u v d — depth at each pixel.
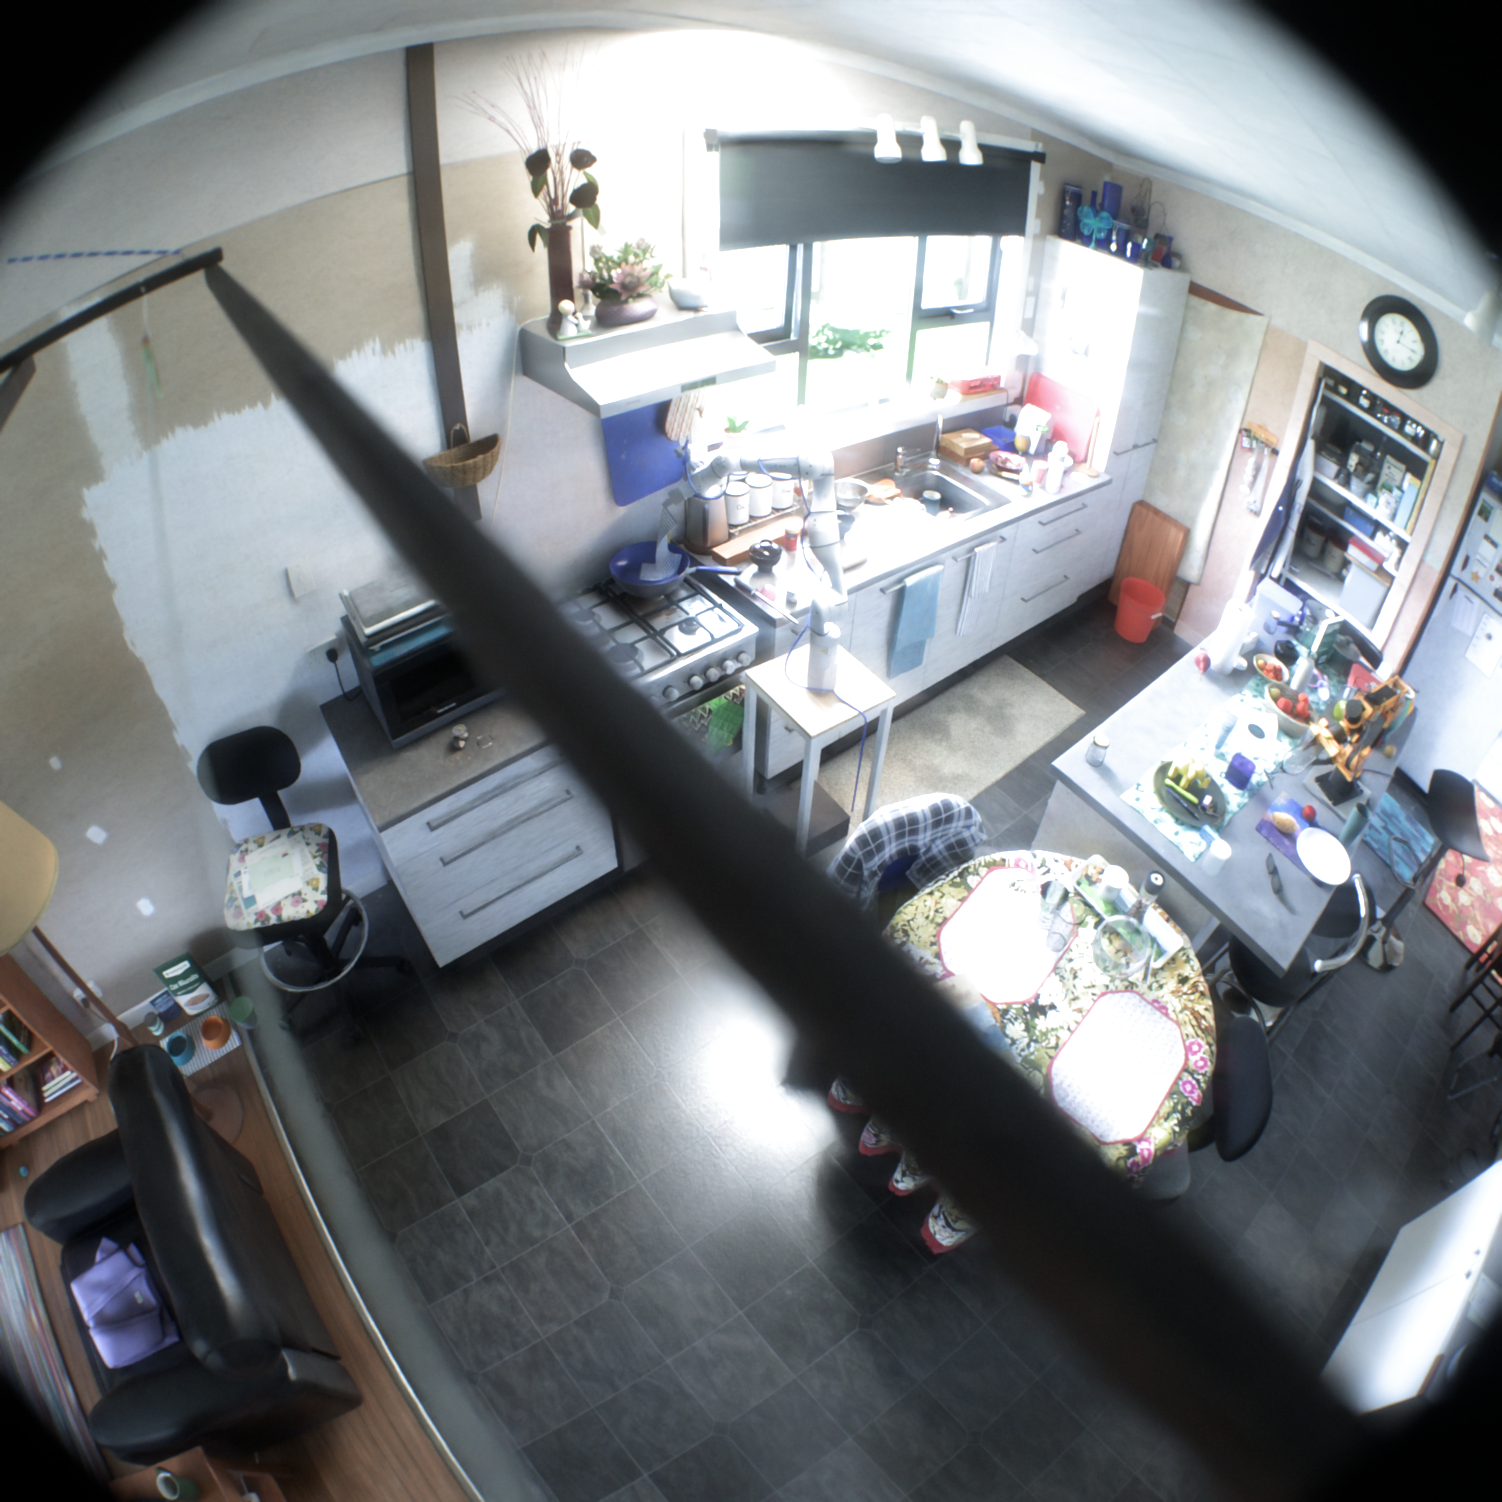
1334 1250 2.066
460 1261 2.232
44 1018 2.177
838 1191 2.434
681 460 2.924
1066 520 3.709
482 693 2.493
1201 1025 1.945
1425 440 2.690
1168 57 1.000
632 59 1.808
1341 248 2.419
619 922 3.118
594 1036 2.800
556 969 2.975
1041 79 1.767
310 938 2.634
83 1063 2.359
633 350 2.201
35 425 1.410
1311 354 2.888
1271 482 3.449
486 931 2.837
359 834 2.991
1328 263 2.544
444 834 2.455
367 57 1.383
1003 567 3.580
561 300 2.157
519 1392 1.957
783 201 2.427
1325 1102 2.480
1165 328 3.366
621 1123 2.587
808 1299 2.194
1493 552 2.643
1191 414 3.694
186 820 2.427
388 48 1.391
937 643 3.592
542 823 2.708
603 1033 2.809
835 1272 2.251
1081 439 3.738
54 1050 2.156
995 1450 1.813
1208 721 2.547
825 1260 2.279
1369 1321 1.668
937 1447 1.840
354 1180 2.379
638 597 2.952
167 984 2.586
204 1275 1.326
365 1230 2.265
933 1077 0.154
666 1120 2.599
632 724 0.218
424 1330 2.061
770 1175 2.474
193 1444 1.341
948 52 1.740
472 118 1.693
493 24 1.492
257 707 2.409
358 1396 1.793
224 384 1.756
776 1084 2.690
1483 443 2.272
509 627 0.248
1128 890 2.257
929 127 2.383
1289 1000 2.128
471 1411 1.897
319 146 1.491
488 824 2.552
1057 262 3.326
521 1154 2.496
